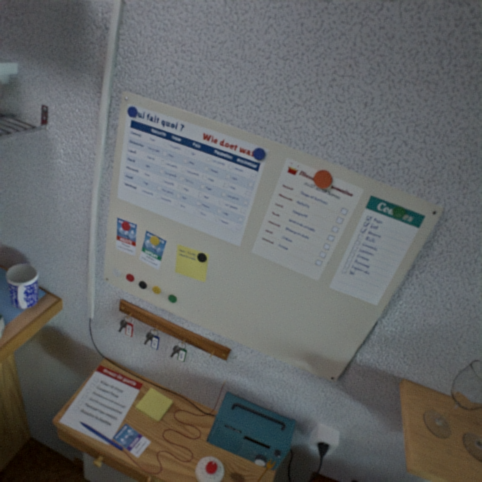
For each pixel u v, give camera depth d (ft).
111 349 3.323
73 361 3.645
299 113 1.921
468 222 1.891
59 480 4.687
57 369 3.838
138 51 2.017
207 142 2.115
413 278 2.133
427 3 1.513
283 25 1.745
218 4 1.783
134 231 2.564
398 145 1.838
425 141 1.787
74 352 3.559
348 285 2.251
